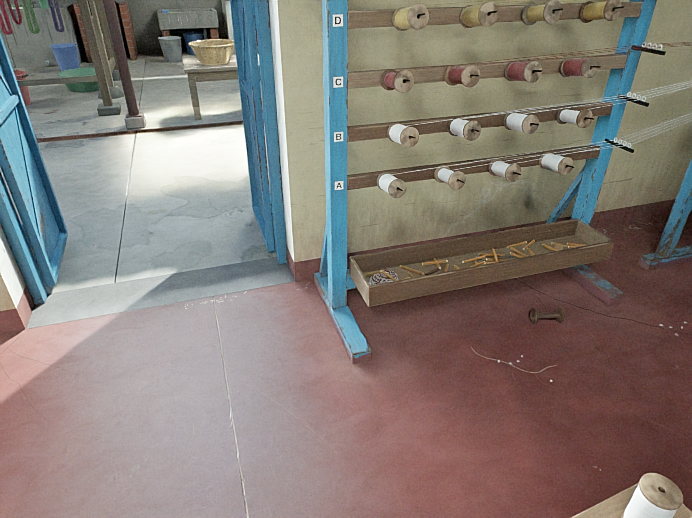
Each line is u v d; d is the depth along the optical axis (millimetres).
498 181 2200
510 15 1512
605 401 1563
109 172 3212
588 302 2008
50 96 4940
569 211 2428
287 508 1261
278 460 1381
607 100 1829
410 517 1241
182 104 4672
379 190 2034
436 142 2002
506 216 2319
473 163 1747
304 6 1597
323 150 1869
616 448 1414
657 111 2277
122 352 1757
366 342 1727
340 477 1336
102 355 1744
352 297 2038
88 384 1626
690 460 1380
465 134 1540
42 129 4005
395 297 1686
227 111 4462
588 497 1286
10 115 1984
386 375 1660
